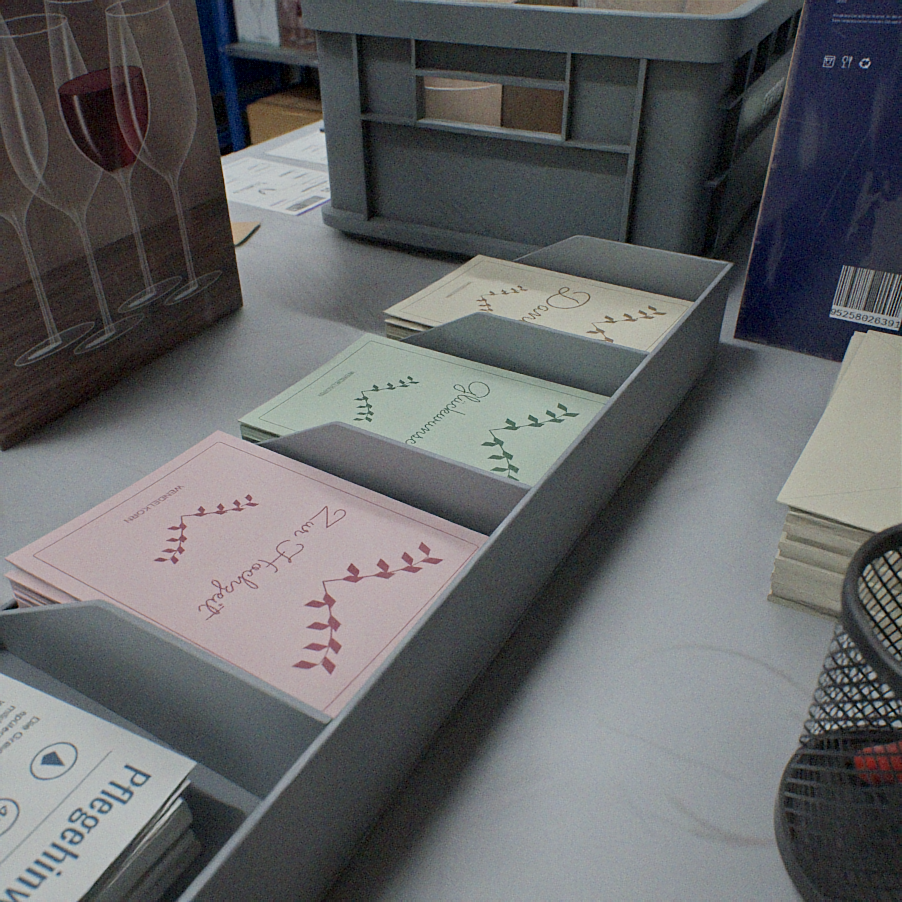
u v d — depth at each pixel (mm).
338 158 663
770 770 295
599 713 314
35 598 320
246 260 663
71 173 451
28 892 230
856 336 445
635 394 395
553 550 357
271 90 3637
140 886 248
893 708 292
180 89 501
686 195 554
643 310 496
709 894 262
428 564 322
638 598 361
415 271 644
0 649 336
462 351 461
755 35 532
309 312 589
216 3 3265
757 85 619
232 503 354
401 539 334
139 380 515
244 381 513
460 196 629
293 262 660
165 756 263
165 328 535
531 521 323
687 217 562
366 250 678
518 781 292
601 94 548
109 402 495
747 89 557
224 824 275
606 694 321
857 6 436
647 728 309
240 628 295
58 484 432
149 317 521
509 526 305
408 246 677
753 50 541
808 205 489
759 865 269
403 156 635
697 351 476
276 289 620
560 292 518
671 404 460
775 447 450
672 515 406
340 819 254
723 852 272
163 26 480
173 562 324
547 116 669
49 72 427
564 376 434
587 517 386
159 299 525
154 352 532
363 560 324
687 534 394
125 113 471
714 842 275
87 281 475
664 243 575
